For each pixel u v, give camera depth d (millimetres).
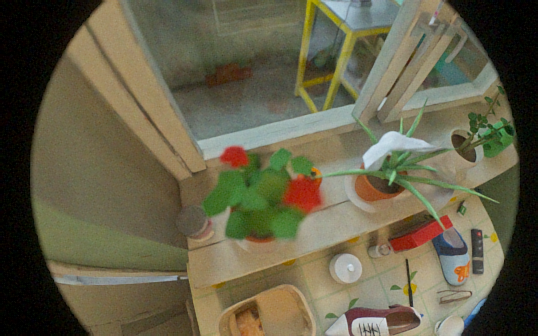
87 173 237
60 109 205
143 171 403
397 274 627
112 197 279
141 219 344
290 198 218
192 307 1072
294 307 583
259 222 330
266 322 566
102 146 283
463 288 603
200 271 512
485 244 662
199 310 576
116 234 281
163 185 490
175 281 992
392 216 582
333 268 582
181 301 979
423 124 722
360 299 597
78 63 237
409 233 602
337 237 555
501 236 1172
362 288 610
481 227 689
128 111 341
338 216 579
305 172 365
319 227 565
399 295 601
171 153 484
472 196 740
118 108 328
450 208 719
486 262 635
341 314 580
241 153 301
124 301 579
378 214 583
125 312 562
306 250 540
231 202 352
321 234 558
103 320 458
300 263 638
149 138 417
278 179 308
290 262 638
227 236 316
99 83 277
